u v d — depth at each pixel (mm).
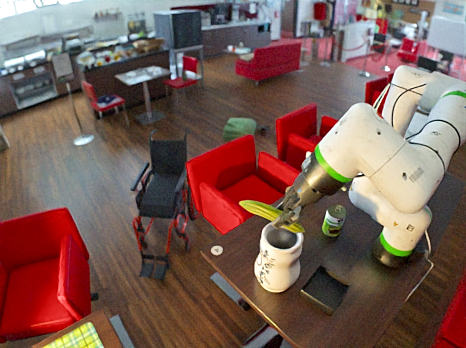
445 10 10571
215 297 1878
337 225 977
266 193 1541
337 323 735
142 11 6035
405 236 798
